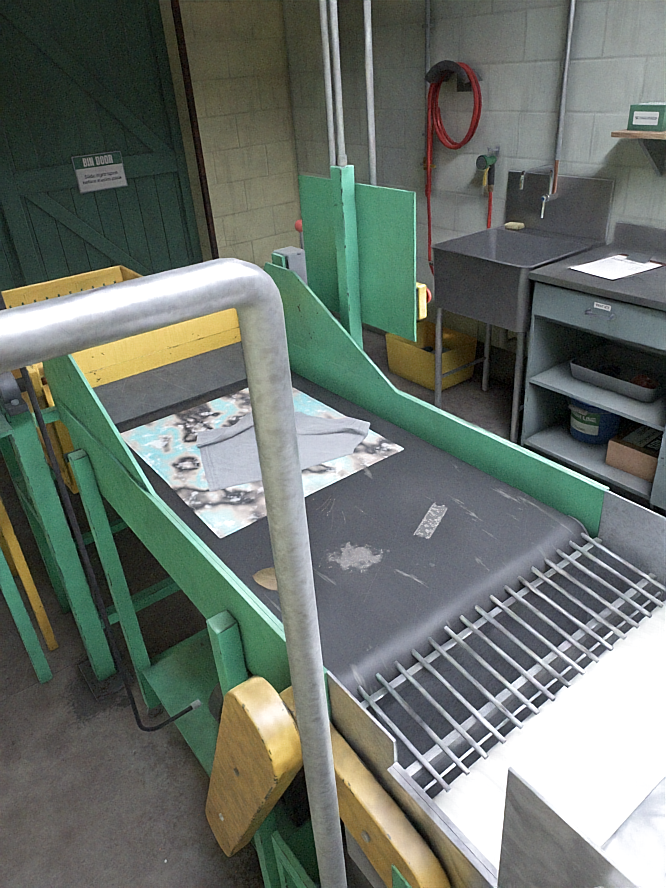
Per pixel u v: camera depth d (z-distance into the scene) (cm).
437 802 84.4
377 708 92.9
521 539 119.5
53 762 193.8
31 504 206.2
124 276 277.4
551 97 304.0
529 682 98.3
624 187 291.4
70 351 31.9
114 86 409.8
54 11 377.7
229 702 94.6
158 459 152.0
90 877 165.8
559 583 118.8
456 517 126.2
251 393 40.3
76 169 410.9
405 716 102.4
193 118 420.6
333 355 172.3
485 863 69.2
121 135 421.9
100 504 167.0
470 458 143.1
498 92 324.9
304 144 461.2
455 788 85.6
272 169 466.3
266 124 451.7
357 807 82.9
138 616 242.6
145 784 185.9
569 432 316.0
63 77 391.7
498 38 315.0
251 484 140.4
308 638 49.9
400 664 99.5
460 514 126.9
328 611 107.1
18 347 29.8
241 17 416.6
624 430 291.1
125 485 140.5
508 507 127.9
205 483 142.0
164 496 138.8
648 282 251.6
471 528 123.1
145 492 126.5
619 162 289.3
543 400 310.8
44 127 394.9
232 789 115.0
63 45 386.0
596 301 254.7
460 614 106.3
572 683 98.7
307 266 183.6
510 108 322.7
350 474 141.3
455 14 329.2
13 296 256.7
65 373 149.0
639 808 55.5
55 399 165.4
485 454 138.8
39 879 166.3
